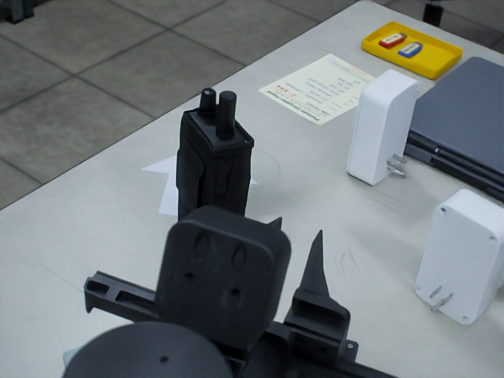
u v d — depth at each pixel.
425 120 1.058
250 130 1.064
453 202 0.792
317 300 0.421
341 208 0.962
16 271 0.844
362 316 0.837
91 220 0.911
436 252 0.822
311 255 0.472
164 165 0.993
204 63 2.646
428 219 0.960
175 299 0.361
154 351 0.323
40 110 2.377
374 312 0.842
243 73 1.167
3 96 2.414
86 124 2.345
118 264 0.863
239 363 0.392
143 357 0.321
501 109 1.093
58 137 2.288
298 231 0.926
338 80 1.173
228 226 0.354
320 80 1.169
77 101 2.427
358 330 0.822
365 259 0.900
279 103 1.117
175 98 2.481
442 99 1.099
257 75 1.166
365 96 0.936
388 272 0.888
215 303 0.355
